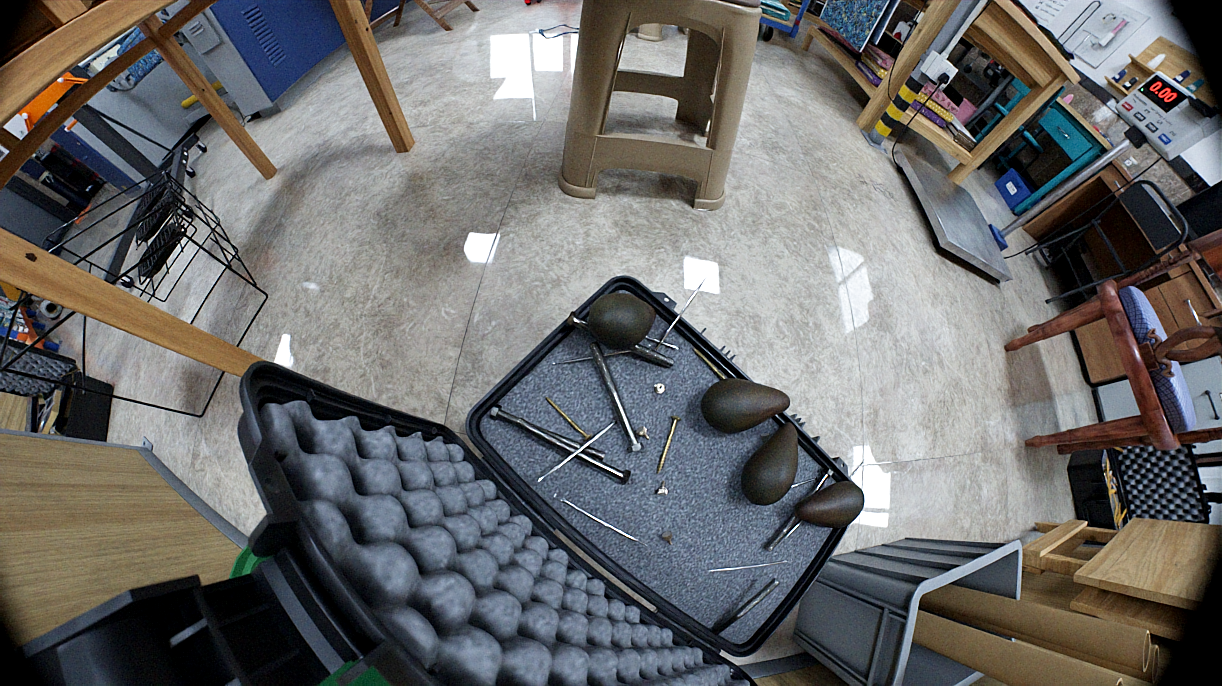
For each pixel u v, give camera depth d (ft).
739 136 2.683
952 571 0.634
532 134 2.523
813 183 2.525
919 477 1.561
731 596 1.028
